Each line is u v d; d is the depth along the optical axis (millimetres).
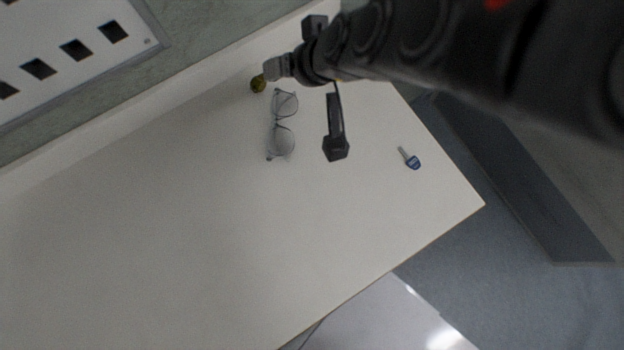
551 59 101
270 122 575
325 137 350
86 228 528
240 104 583
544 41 103
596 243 1097
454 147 1514
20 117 388
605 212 1003
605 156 908
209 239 523
